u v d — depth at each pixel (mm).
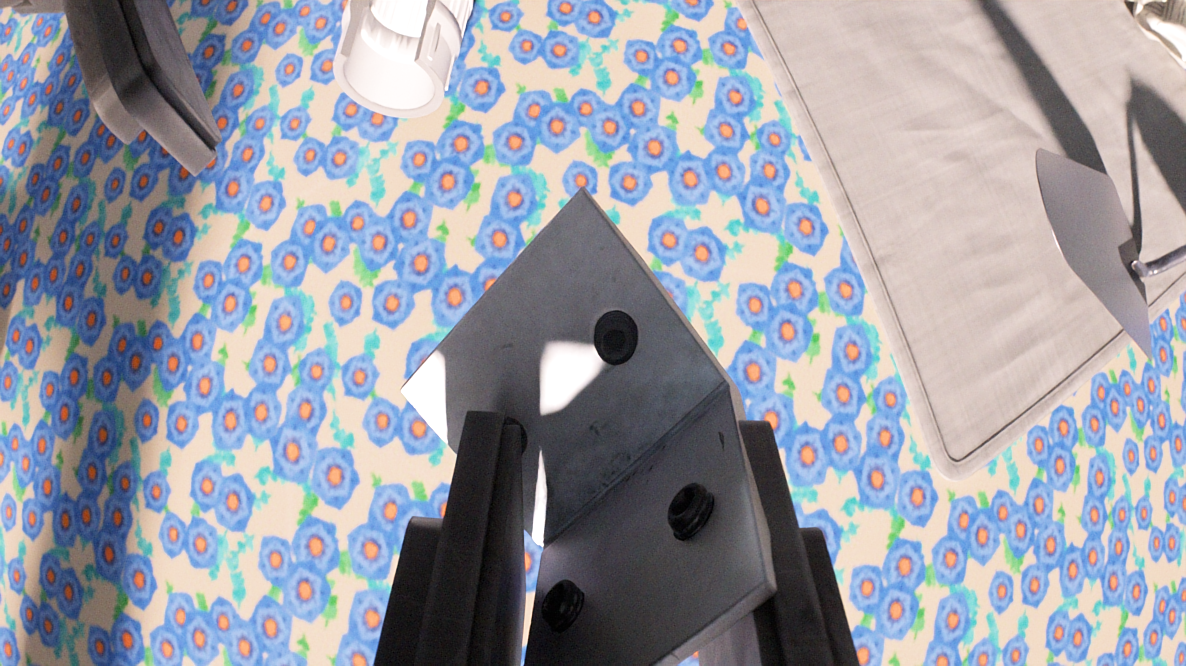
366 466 270
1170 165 325
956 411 283
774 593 69
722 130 309
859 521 273
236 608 253
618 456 104
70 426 264
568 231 93
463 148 302
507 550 79
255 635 251
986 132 316
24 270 279
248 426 270
